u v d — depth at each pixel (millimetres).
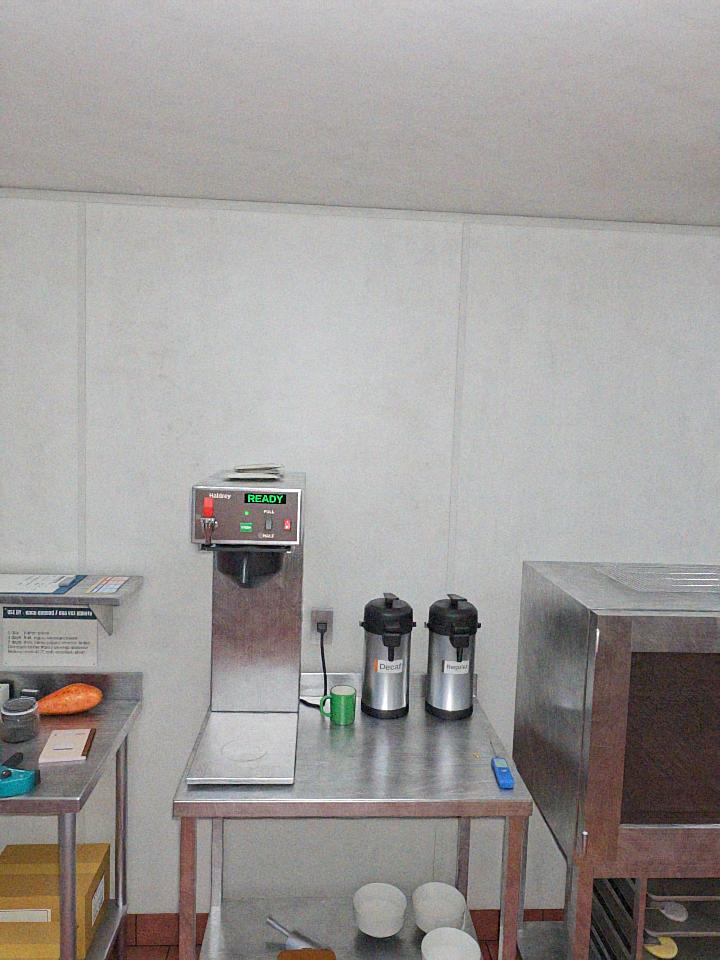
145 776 2292
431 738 2005
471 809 1692
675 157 1690
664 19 1122
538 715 1979
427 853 2378
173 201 2137
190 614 2254
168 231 2146
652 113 1458
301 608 2059
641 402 2287
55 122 1610
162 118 1567
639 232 2237
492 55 1249
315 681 2273
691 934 1788
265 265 2173
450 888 2250
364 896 2236
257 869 2345
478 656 2328
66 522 2204
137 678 2240
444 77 1335
